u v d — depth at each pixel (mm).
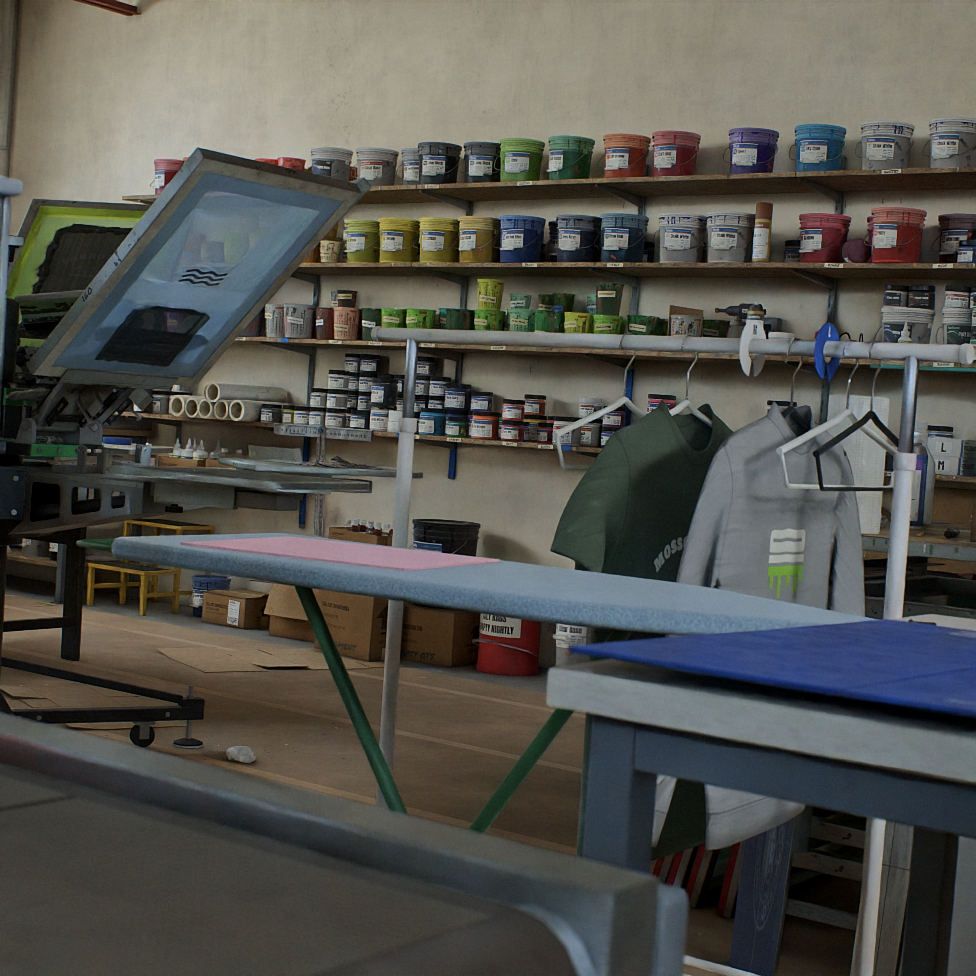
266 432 8527
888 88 6562
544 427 7422
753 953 3393
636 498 2623
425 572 2224
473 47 7762
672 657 1270
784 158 6827
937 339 6442
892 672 1285
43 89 9577
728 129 6978
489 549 7697
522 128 7597
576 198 7423
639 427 2658
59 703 5851
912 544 3373
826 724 1163
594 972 791
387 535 7427
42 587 9241
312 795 942
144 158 9073
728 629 1952
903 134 6269
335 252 7760
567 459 7447
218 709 5966
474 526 7481
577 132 7421
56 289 5711
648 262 7081
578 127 7418
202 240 4282
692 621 1961
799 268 6382
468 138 7777
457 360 7770
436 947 732
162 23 8996
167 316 4478
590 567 2531
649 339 2816
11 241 5390
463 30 7797
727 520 2490
